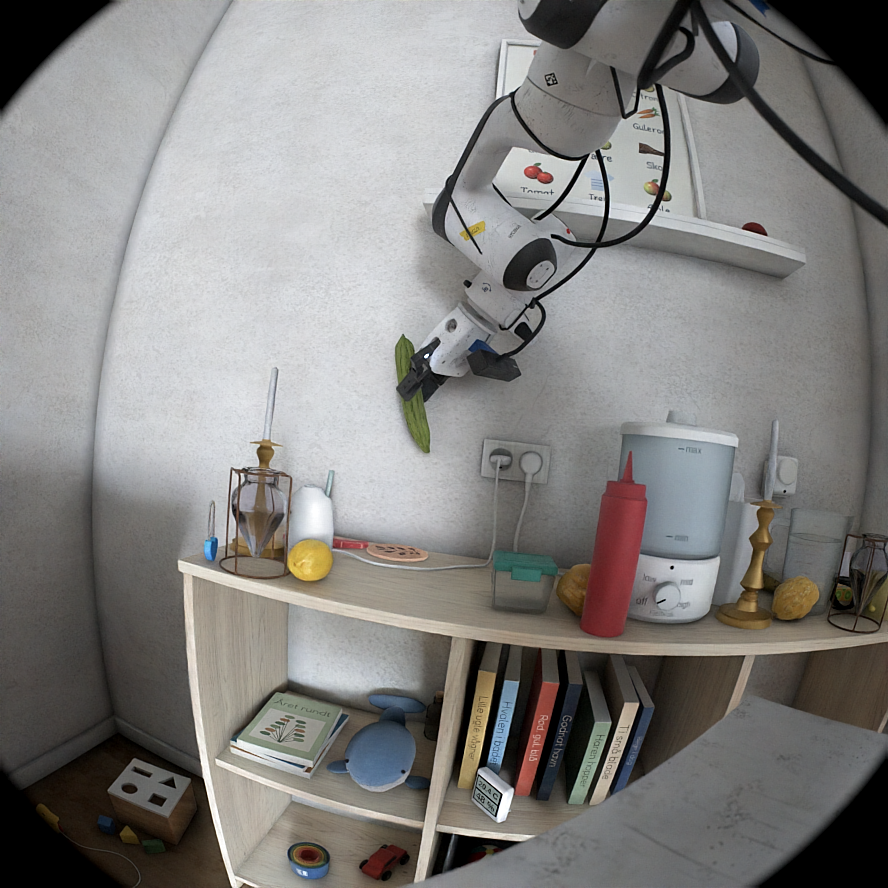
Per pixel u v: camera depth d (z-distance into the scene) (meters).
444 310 0.877
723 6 0.157
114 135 0.832
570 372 0.840
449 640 0.851
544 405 0.847
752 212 0.773
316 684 0.895
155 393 0.985
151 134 0.961
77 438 0.959
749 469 0.781
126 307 1.008
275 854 0.702
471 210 0.610
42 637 0.811
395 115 0.897
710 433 0.531
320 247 0.919
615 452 0.826
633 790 0.190
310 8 0.947
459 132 0.874
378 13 0.911
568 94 0.378
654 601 0.535
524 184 0.798
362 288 0.903
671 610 0.536
